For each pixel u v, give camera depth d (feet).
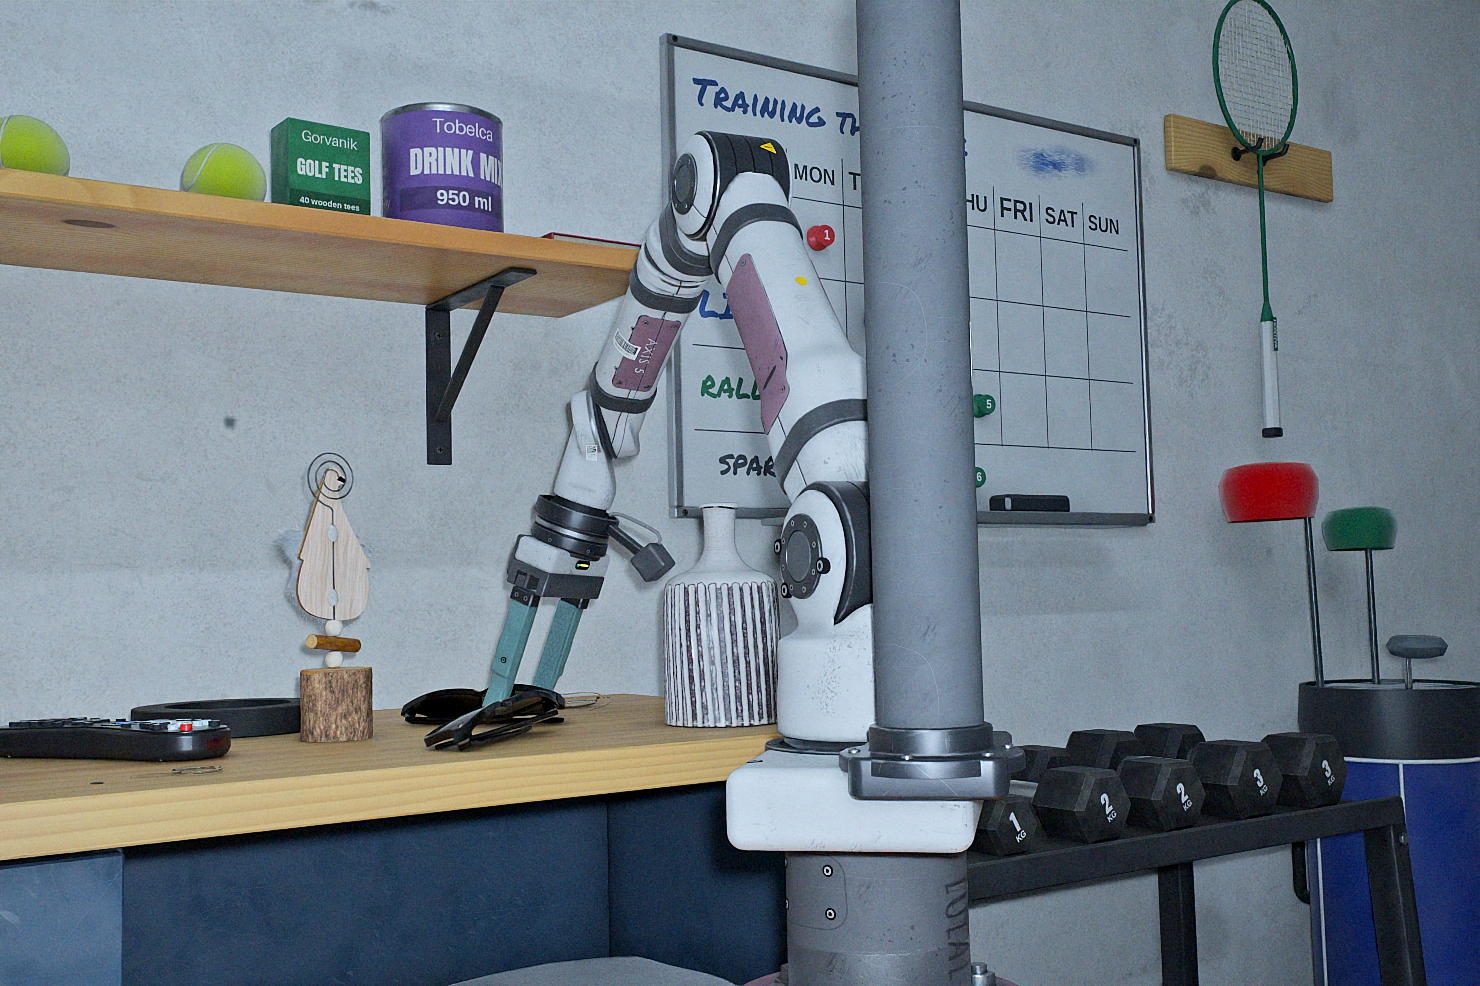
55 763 3.301
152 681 4.342
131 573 4.330
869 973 2.523
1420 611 7.983
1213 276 7.199
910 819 2.299
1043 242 6.478
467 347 4.652
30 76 4.269
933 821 2.292
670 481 5.345
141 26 4.451
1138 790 5.228
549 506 3.906
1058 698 6.417
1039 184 6.488
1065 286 6.537
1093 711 6.533
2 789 2.845
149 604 4.352
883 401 2.345
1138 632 6.730
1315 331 7.628
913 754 2.273
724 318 5.502
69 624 4.228
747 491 5.507
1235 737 7.059
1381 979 6.287
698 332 5.433
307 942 4.504
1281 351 7.459
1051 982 6.279
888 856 2.534
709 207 3.154
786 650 2.652
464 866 4.801
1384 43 8.150
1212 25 7.321
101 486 4.300
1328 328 7.692
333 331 4.717
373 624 4.726
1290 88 7.645
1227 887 6.952
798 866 2.617
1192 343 7.078
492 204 4.374
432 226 4.077
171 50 4.495
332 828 4.569
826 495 2.652
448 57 5.005
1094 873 4.708
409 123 4.302
